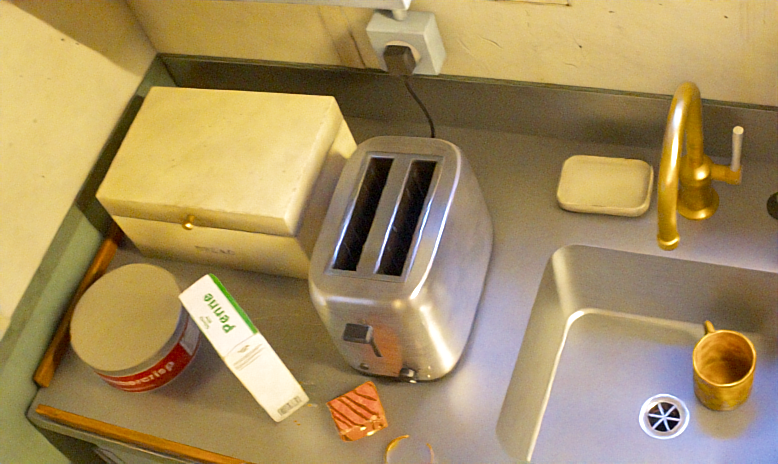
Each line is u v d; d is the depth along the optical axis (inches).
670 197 44.14
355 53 59.22
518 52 54.77
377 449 51.87
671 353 57.26
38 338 59.17
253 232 55.70
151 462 61.28
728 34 48.45
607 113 56.27
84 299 58.22
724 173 51.66
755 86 50.79
